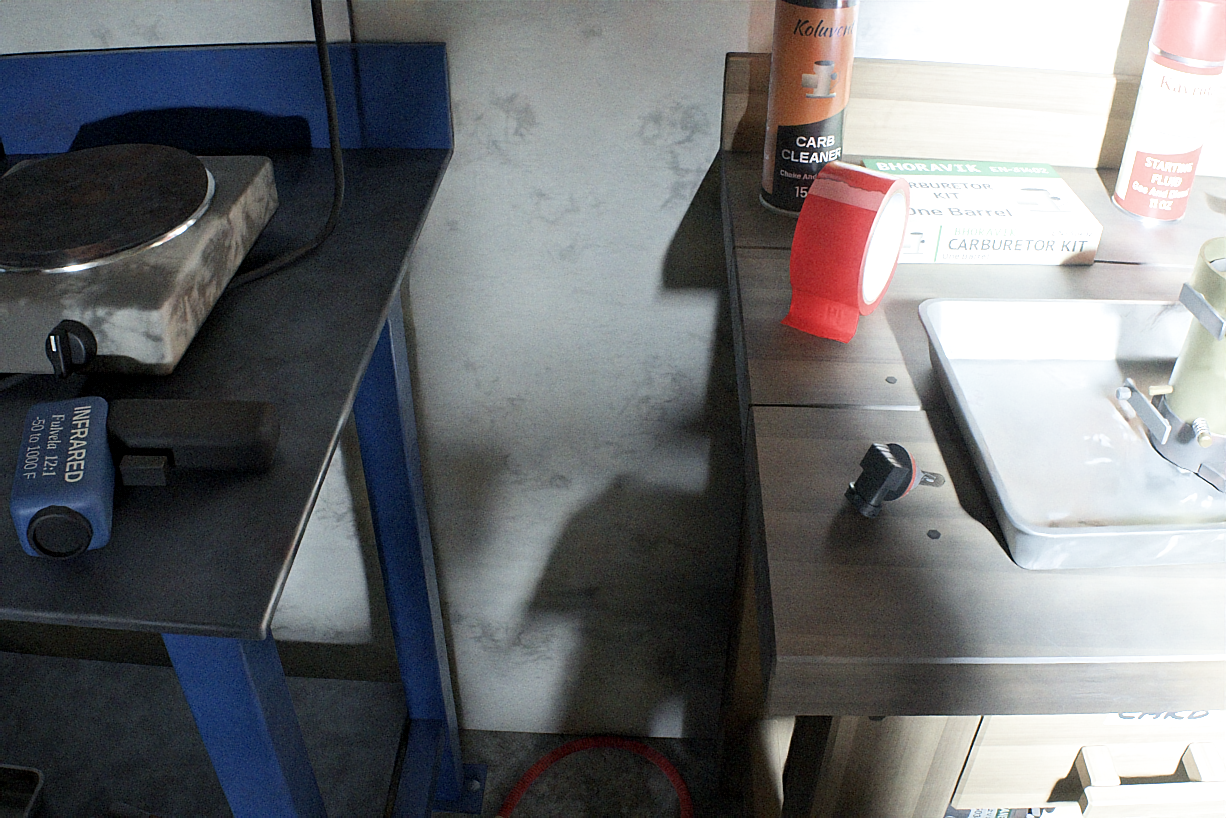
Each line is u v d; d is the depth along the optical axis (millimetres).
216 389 691
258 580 554
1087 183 966
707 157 1027
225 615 533
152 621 529
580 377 1181
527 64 980
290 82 968
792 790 768
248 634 529
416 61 954
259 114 987
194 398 683
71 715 1306
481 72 986
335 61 955
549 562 1345
